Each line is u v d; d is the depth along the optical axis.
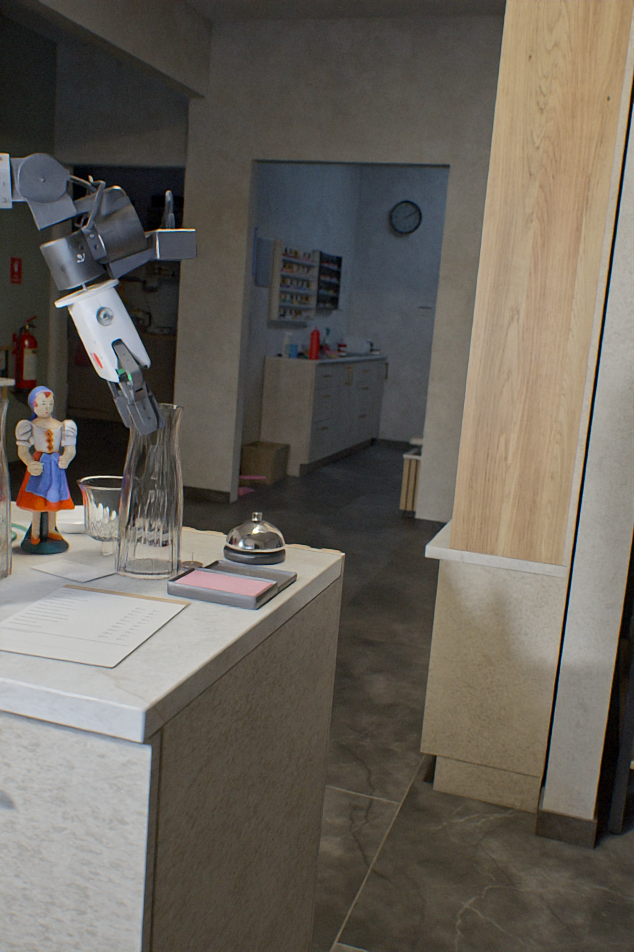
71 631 0.931
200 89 5.615
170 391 9.306
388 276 9.061
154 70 5.136
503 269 2.290
